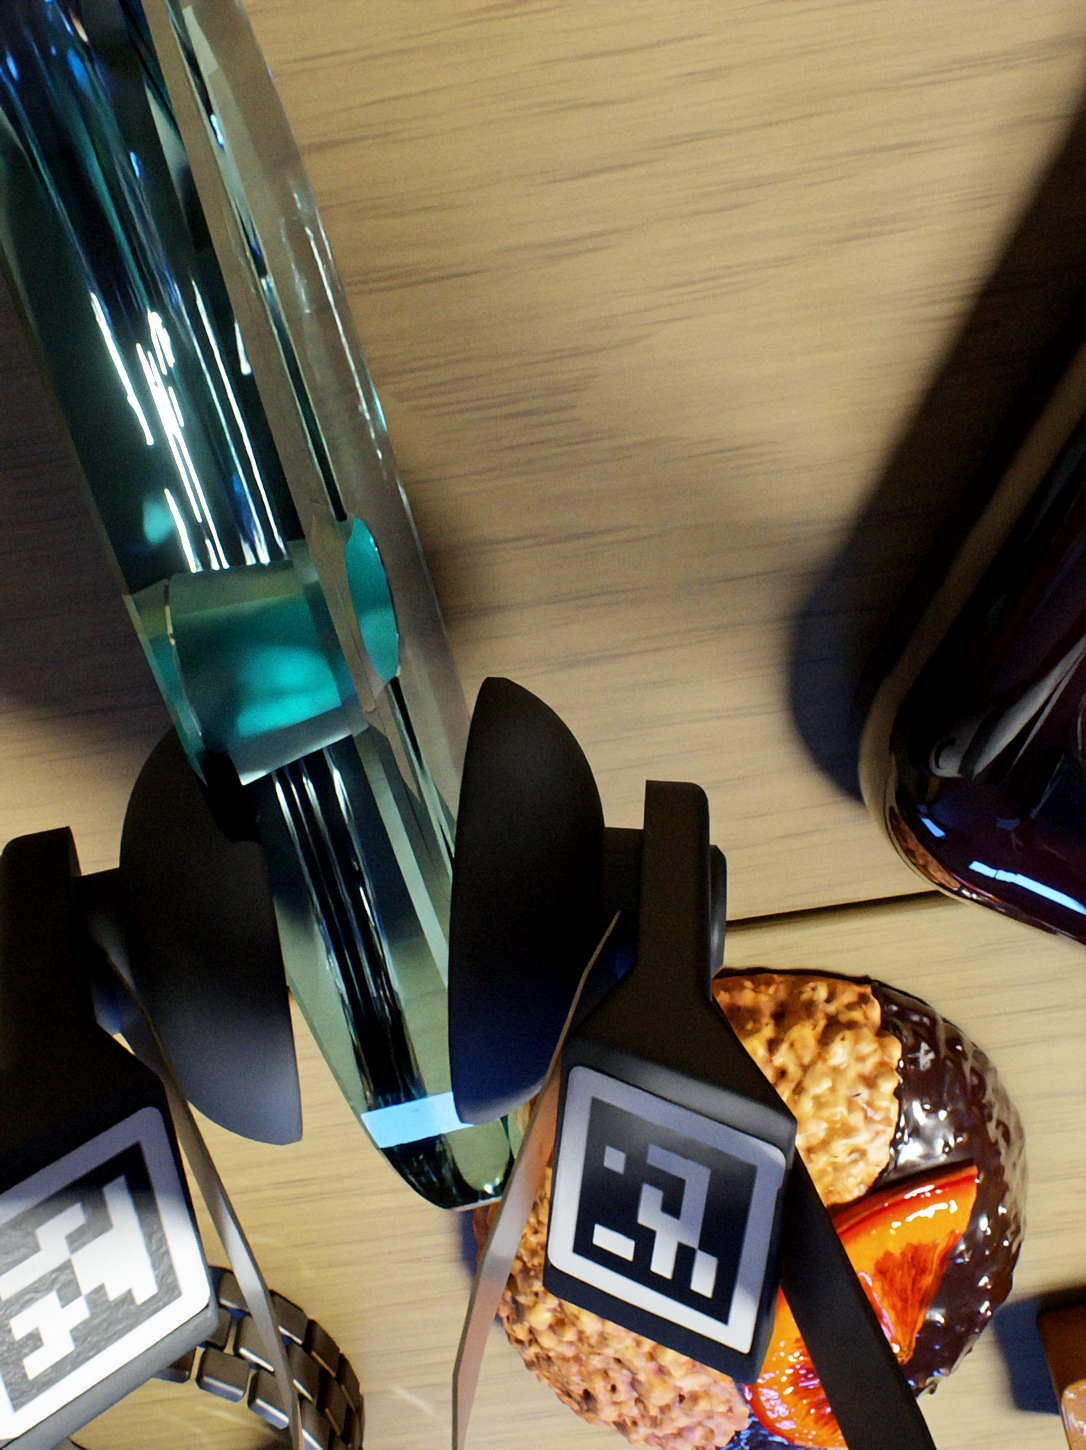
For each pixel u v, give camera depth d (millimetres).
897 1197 187
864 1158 187
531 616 166
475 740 123
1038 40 138
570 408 155
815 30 137
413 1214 212
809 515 161
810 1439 206
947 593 153
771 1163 100
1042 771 148
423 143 142
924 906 188
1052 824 151
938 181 144
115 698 170
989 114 141
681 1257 106
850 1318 94
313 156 142
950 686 151
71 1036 104
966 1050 194
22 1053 102
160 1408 232
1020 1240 208
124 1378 105
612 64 138
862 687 165
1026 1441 241
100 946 122
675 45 138
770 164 143
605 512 160
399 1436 237
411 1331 224
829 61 139
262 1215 212
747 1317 105
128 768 175
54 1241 98
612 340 151
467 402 154
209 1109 123
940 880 162
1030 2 137
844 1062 186
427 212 145
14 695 170
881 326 151
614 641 168
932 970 192
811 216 146
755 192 144
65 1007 106
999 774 150
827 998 190
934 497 160
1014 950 191
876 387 154
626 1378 205
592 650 168
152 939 118
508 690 131
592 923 126
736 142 142
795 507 161
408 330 150
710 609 166
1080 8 137
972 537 151
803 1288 103
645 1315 109
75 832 179
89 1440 235
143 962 120
